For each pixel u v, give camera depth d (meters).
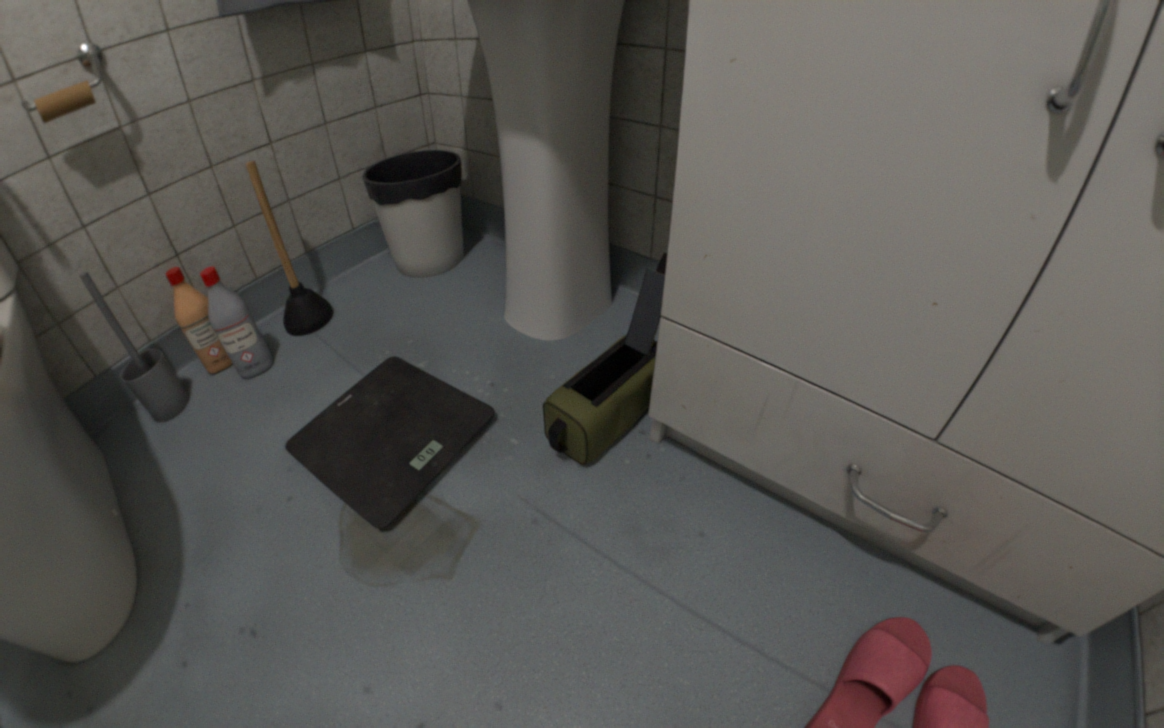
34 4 0.428
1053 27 0.220
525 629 0.582
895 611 0.575
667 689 0.522
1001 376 0.381
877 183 0.375
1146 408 0.289
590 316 1.075
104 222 0.690
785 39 0.353
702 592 0.621
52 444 0.468
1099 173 0.247
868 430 0.517
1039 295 0.323
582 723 0.491
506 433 0.841
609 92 0.821
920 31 0.283
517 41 0.656
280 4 0.735
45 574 0.378
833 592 0.608
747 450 0.666
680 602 0.611
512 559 0.660
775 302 0.512
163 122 0.715
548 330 1.025
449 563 0.651
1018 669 0.478
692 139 0.466
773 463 0.646
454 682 0.523
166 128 0.725
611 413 0.756
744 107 0.413
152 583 0.566
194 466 0.748
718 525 0.702
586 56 0.716
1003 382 0.382
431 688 0.515
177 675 0.471
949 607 0.567
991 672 0.484
